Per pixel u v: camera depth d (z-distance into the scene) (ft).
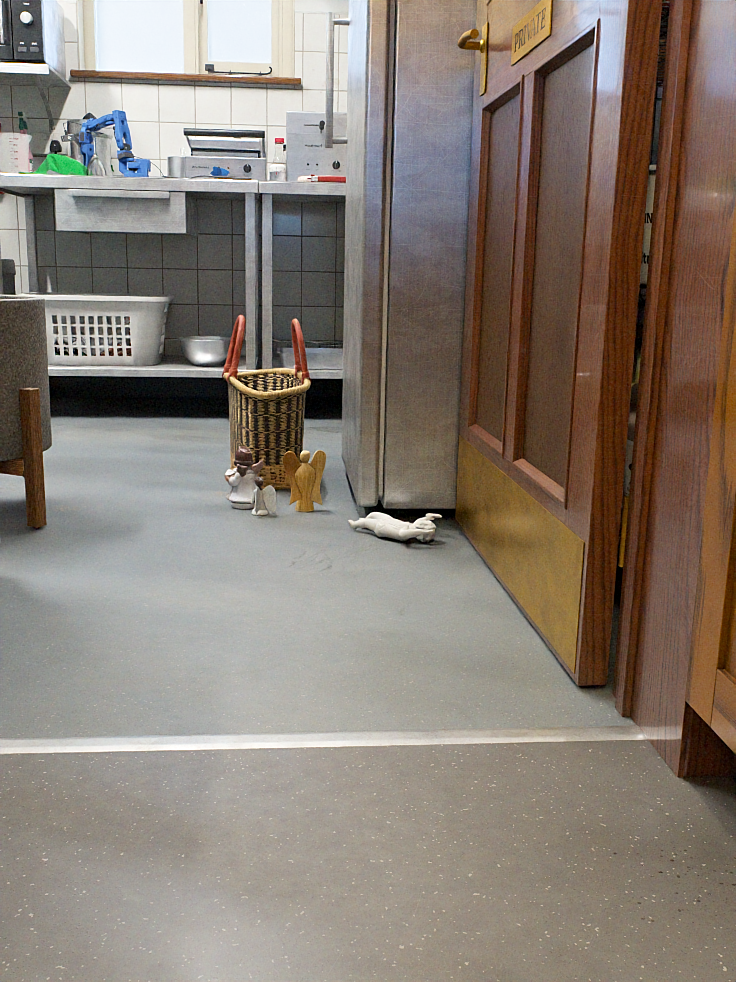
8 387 6.833
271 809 3.493
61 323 12.020
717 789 3.692
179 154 13.433
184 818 3.423
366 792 3.620
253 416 8.222
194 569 6.238
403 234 6.991
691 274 3.649
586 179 4.362
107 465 9.400
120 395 14.108
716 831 3.411
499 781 3.719
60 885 3.037
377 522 7.057
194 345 12.187
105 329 12.089
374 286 7.056
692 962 2.754
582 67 4.568
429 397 7.274
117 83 13.162
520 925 2.898
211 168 12.135
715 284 3.447
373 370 7.192
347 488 8.635
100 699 4.345
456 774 3.764
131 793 3.577
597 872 3.163
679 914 2.962
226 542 6.864
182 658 4.820
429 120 6.831
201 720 4.166
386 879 3.104
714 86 3.454
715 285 3.447
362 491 7.392
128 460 9.661
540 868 3.179
